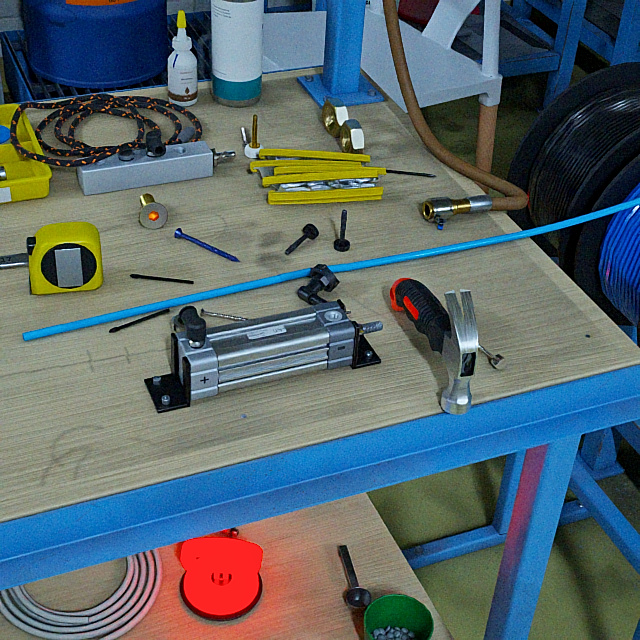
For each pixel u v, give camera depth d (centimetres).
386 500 213.2
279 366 101.5
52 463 93.5
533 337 110.9
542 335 111.2
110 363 104.2
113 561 167.1
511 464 194.3
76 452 94.7
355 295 114.8
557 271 120.3
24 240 119.4
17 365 103.2
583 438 230.1
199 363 97.5
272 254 119.9
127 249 119.2
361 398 102.2
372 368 105.7
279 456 95.9
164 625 158.5
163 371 103.7
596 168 137.0
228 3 137.8
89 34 290.4
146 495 92.4
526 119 342.8
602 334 111.9
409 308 105.8
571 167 144.0
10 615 157.4
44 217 123.2
